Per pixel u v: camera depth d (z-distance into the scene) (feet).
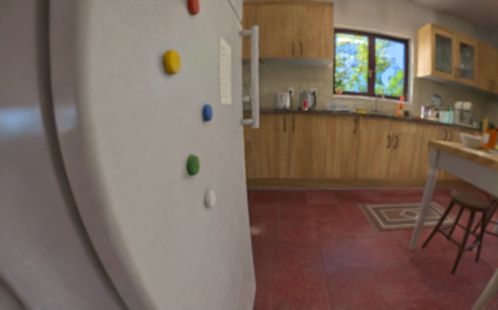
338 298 2.990
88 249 0.496
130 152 0.523
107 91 0.397
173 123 0.778
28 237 0.489
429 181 3.464
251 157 7.068
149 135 0.618
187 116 0.903
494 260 3.155
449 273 3.144
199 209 1.078
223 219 1.527
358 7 6.614
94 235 0.452
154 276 0.613
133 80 0.494
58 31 0.252
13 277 0.661
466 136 2.683
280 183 7.626
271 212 5.932
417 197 6.800
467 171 2.491
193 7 0.722
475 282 2.753
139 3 0.420
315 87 7.928
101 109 0.387
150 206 0.632
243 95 7.150
